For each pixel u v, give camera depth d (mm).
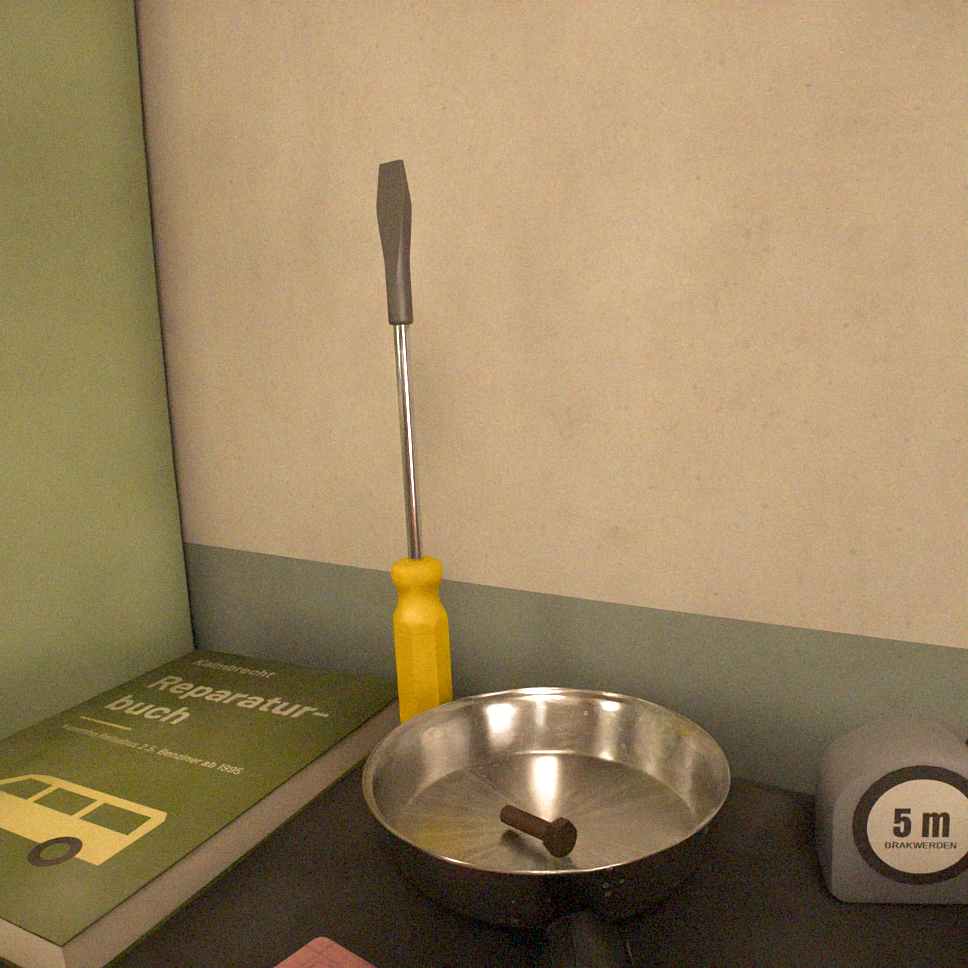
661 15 384
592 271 426
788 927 283
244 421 601
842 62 342
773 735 407
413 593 409
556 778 377
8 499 541
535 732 404
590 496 447
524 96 433
